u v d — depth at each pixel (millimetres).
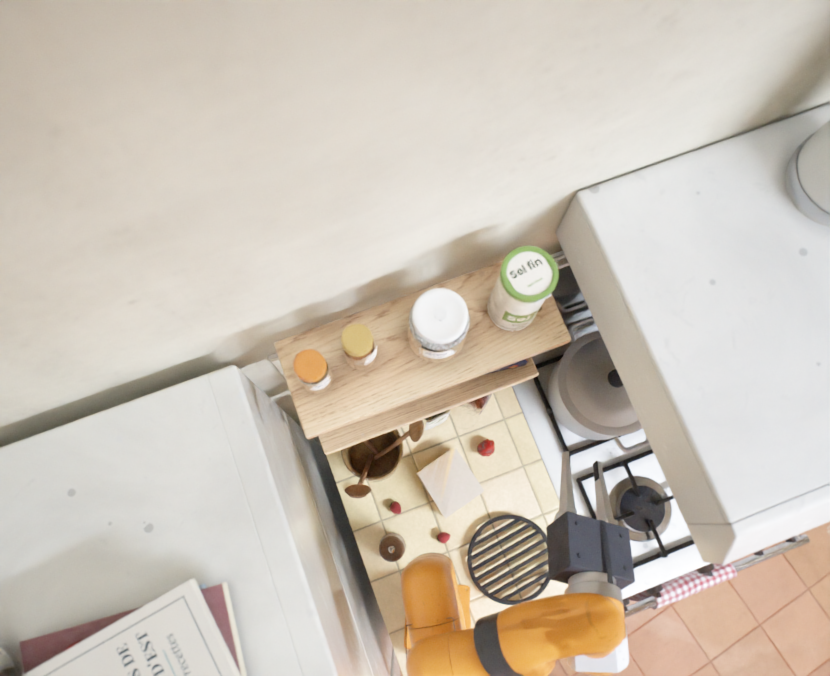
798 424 853
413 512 1599
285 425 1320
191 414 963
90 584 913
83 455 950
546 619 952
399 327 1024
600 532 1075
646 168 927
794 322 881
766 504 831
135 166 531
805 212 908
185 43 433
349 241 811
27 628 901
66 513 933
